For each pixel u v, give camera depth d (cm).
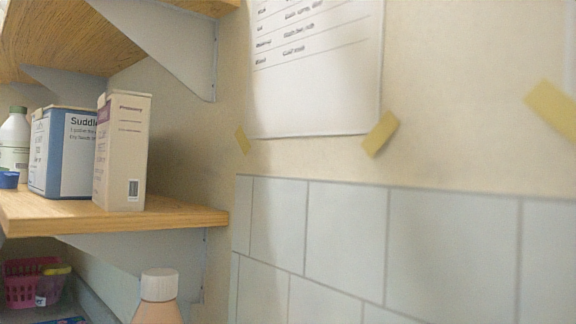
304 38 43.5
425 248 30.2
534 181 25.3
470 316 27.2
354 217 35.8
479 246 27.0
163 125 74.4
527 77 25.9
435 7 31.4
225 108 56.5
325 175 40.0
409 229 31.3
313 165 41.5
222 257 54.9
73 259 127.8
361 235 35.1
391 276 32.4
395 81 34.0
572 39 23.9
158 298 47.9
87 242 49.3
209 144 59.7
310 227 40.3
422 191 30.6
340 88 38.8
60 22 64.5
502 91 27.1
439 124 30.6
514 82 26.5
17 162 82.8
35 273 124.7
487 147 27.7
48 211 44.5
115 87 101.0
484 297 26.6
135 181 48.2
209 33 59.4
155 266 54.7
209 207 57.3
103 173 49.0
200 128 62.3
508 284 25.5
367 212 34.7
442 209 29.3
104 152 49.3
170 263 56.0
